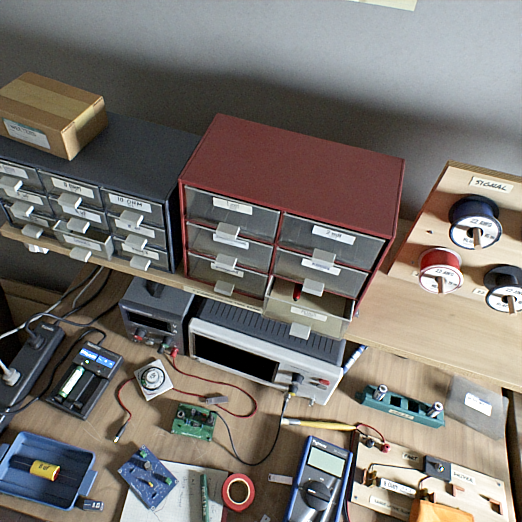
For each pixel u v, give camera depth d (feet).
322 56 2.195
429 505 2.613
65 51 2.613
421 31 1.988
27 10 2.489
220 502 2.623
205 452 2.800
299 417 2.979
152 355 3.164
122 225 2.202
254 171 1.904
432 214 2.112
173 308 2.821
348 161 1.992
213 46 2.321
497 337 2.335
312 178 1.905
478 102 2.147
